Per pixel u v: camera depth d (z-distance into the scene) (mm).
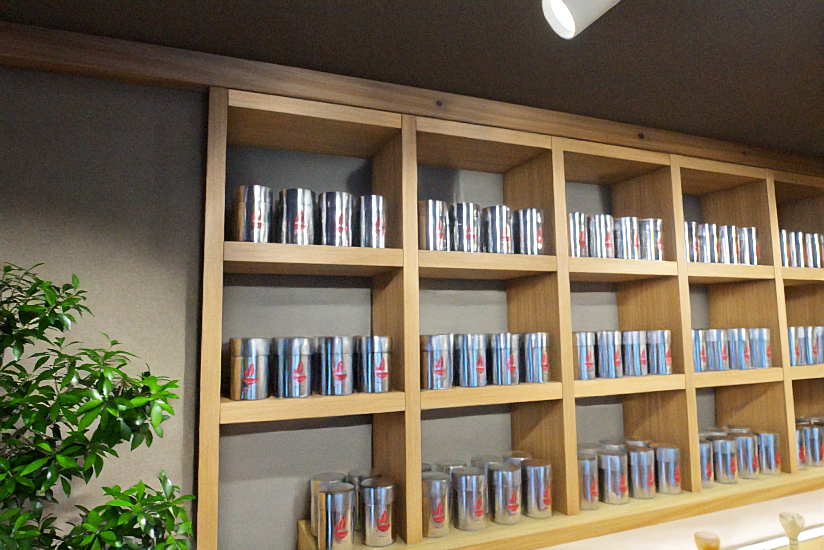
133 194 861
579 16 526
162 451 837
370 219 983
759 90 1051
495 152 1162
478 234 1065
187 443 851
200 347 874
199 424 861
